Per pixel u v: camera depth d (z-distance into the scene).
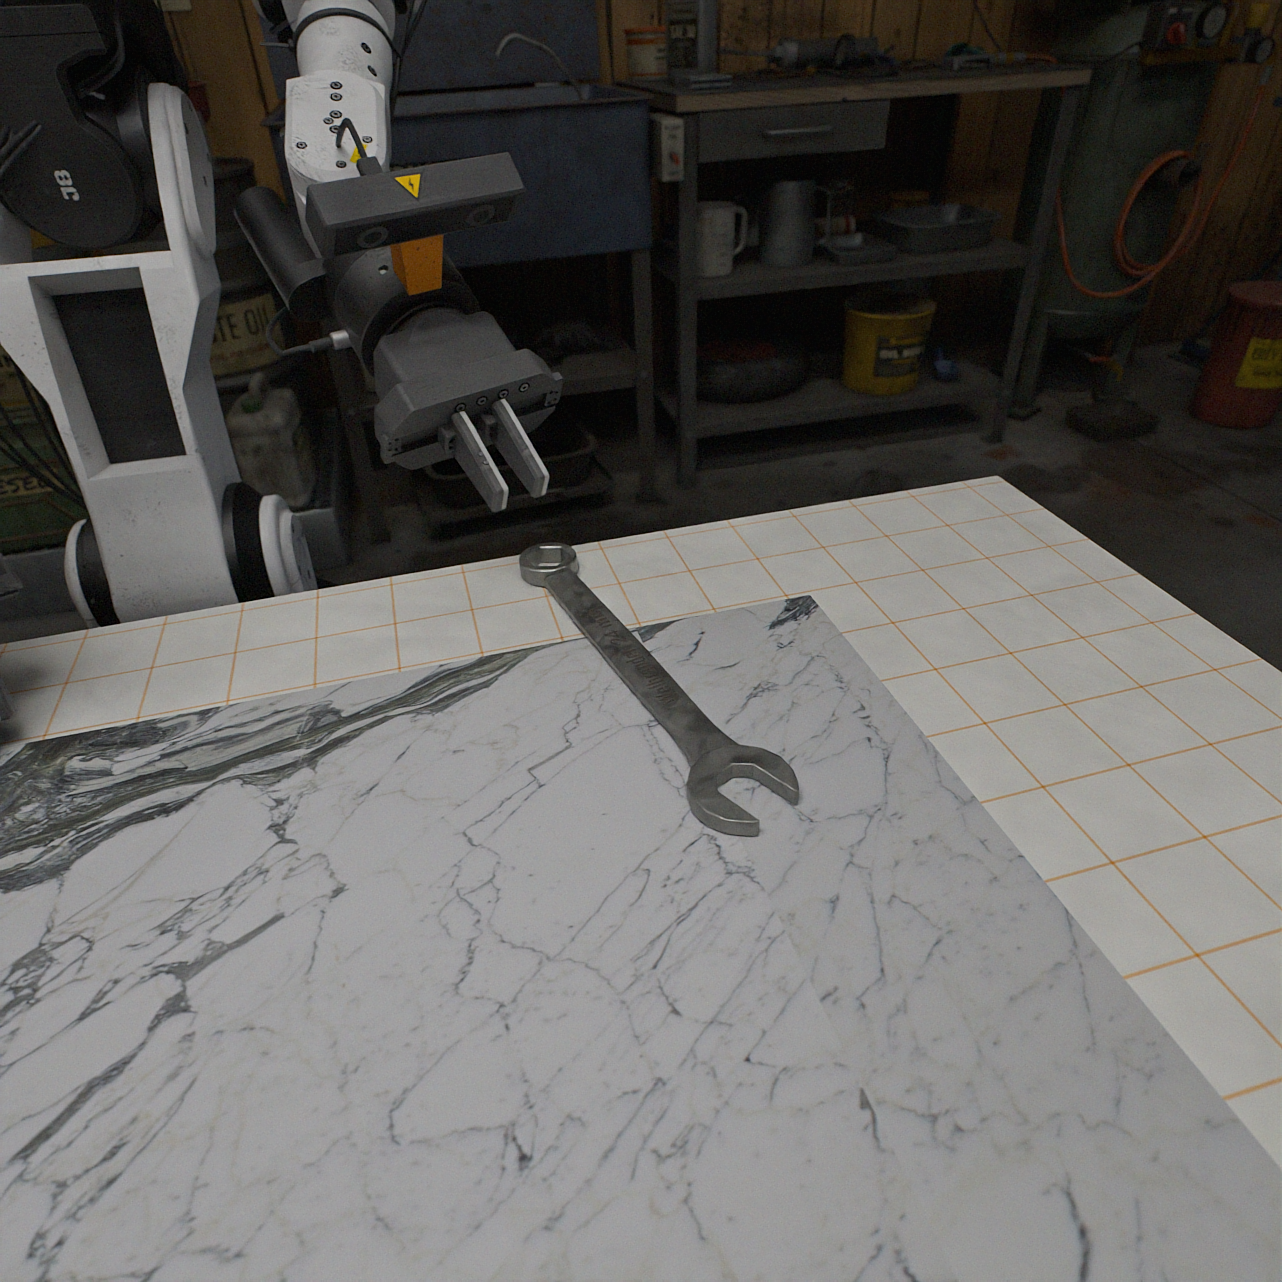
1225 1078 0.294
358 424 1.947
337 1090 0.302
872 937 0.344
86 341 0.723
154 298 0.686
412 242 0.512
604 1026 0.318
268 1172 0.281
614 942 0.347
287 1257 0.261
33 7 0.590
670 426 2.637
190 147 0.704
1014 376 2.341
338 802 0.415
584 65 2.091
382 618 0.545
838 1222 0.263
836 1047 0.308
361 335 0.551
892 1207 0.266
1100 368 2.906
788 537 0.605
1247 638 1.676
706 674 0.483
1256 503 2.110
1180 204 2.645
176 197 0.679
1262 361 2.349
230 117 2.070
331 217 0.462
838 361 2.559
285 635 0.534
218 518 0.754
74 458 0.711
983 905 0.353
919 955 0.336
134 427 0.759
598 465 2.260
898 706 0.455
